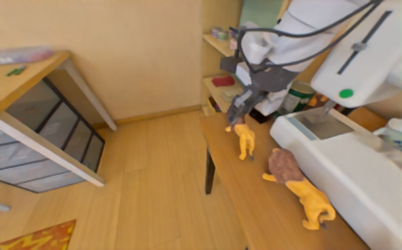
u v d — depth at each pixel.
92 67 1.003
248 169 0.302
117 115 1.357
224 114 0.438
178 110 1.526
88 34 0.868
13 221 0.830
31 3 0.717
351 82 0.202
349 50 0.197
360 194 0.200
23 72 0.630
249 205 0.251
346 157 0.240
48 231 0.789
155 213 0.858
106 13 0.825
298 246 0.210
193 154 1.170
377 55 0.173
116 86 1.152
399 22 0.152
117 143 1.258
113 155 1.166
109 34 0.898
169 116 1.531
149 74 1.161
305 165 0.276
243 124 0.317
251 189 0.271
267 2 0.745
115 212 0.863
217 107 1.411
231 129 0.352
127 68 1.077
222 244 0.751
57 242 0.754
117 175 1.038
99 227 0.808
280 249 0.208
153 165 1.097
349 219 0.218
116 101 1.248
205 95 1.431
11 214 0.857
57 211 0.868
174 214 0.854
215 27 0.943
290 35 0.146
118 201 0.908
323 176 0.245
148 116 1.463
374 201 0.190
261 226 0.228
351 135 0.277
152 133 1.347
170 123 1.449
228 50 0.732
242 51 0.170
